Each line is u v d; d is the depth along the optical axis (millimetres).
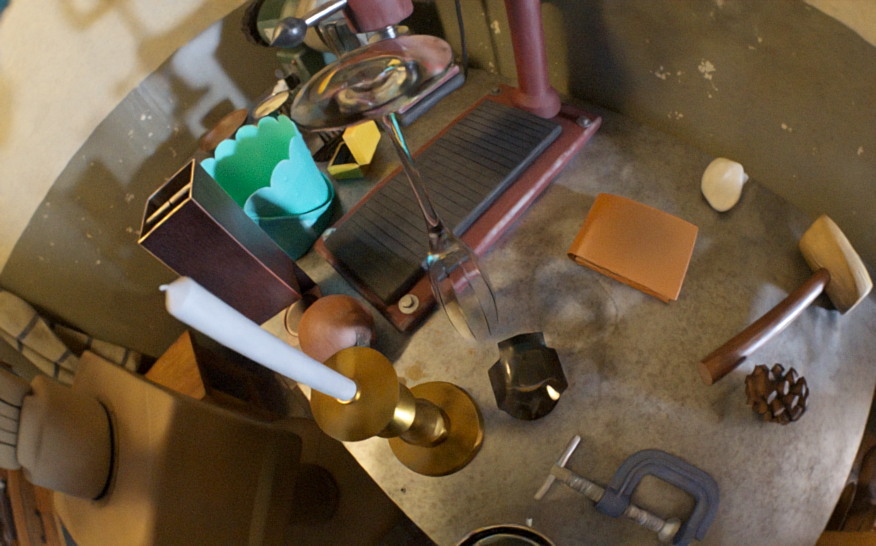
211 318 88
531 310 337
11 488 331
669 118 396
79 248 627
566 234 369
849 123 172
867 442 258
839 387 183
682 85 342
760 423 211
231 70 738
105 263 707
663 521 192
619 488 217
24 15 232
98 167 592
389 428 197
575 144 408
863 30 92
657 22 302
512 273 363
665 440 239
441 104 552
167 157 731
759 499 175
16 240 456
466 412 289
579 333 312
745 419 219
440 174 415
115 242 711
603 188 387
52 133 451
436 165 425
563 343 311
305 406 1196
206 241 240
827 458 157
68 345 650
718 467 208
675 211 345
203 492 318
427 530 253
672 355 274
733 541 165
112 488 259
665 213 322
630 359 285
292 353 123
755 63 239
